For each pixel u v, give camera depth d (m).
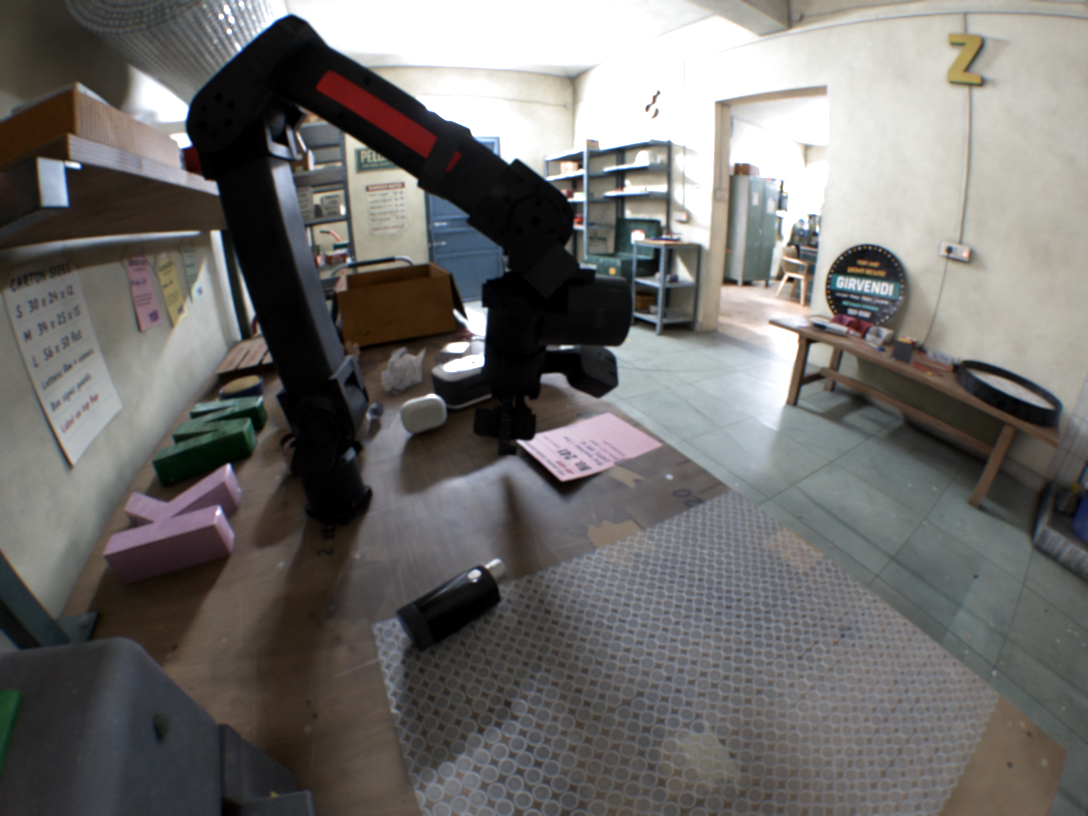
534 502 0.403
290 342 0.290
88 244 0.344
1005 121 1.025
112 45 0.199
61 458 0.279
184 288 0.707
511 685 0.233
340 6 2.039
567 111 4.597
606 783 0.173
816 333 2.106
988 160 1.216
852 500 1.532
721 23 2.373
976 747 0.128
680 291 3.935
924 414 1.764
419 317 0.902
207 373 0.811
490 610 0.288
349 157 3.805
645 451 0.480
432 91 3.838
